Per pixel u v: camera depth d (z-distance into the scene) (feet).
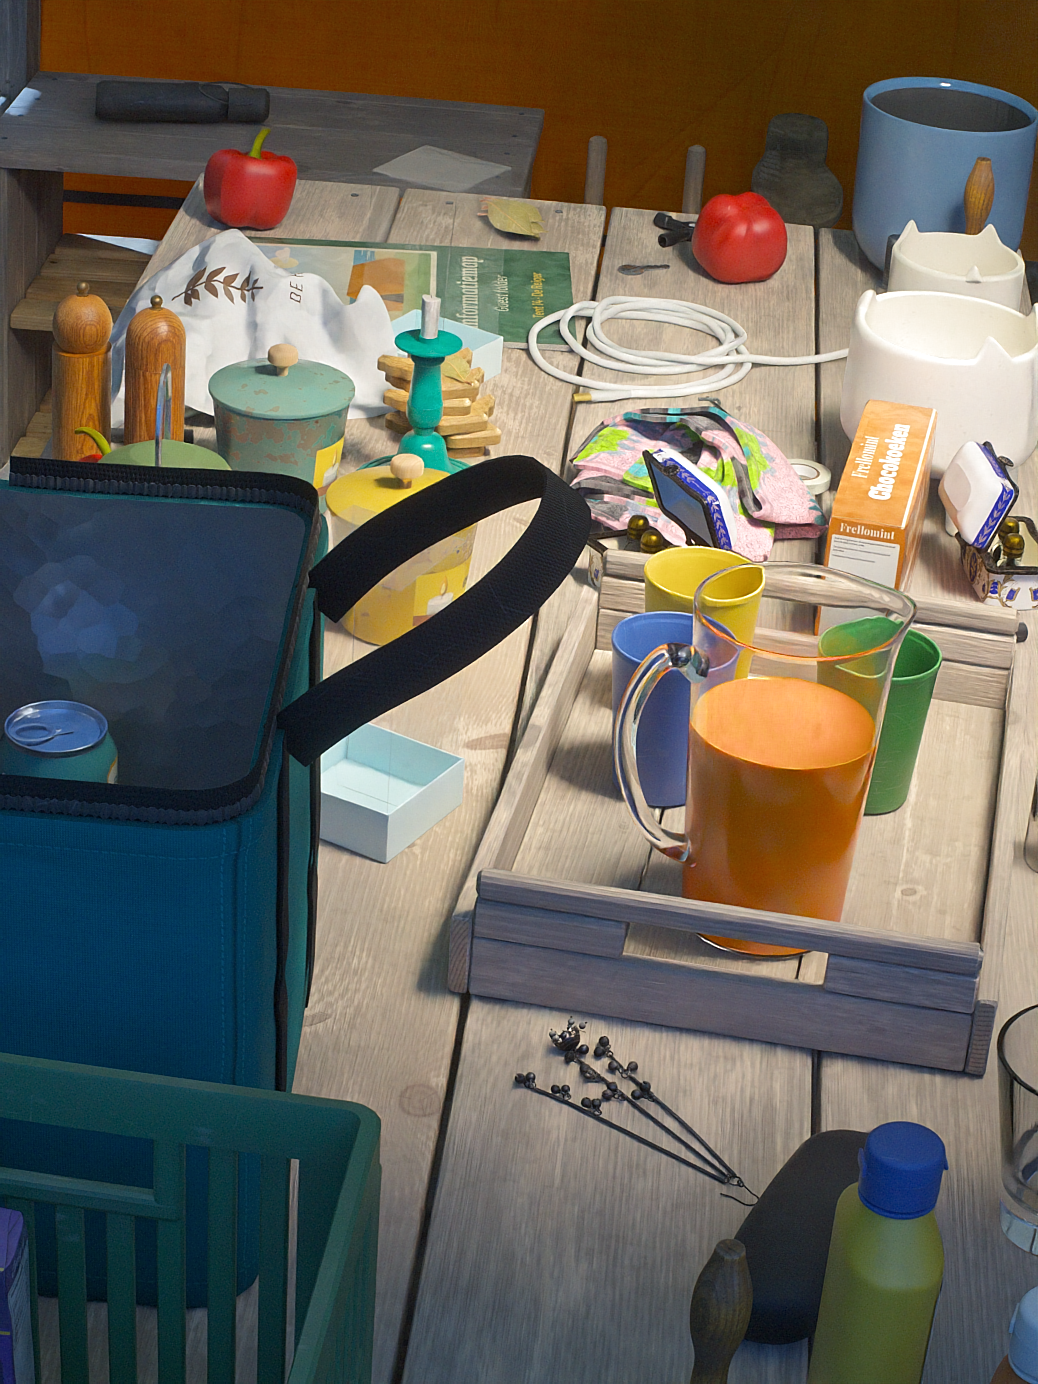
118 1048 4.409
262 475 5.152
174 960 4.335
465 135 12.427
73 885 4.282
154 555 5.230
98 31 13.183
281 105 12.638
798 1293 4.600
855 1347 4.112
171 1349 4.198
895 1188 4.043
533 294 8.470
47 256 13.010
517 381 7.972
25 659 5.338
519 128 12.555
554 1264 4.816
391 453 7.516
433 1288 4.743
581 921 5.348
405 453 7.238
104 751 5.197
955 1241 4.932
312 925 5.179
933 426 6.983
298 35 13.121
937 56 12.919
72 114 12.390
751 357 8.124
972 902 5.797
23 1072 3.984
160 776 5.456
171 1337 4.187
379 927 5.649
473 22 13.033
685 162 13.257
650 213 9.200
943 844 5.980
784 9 12.873
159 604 5.282
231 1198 4.050
